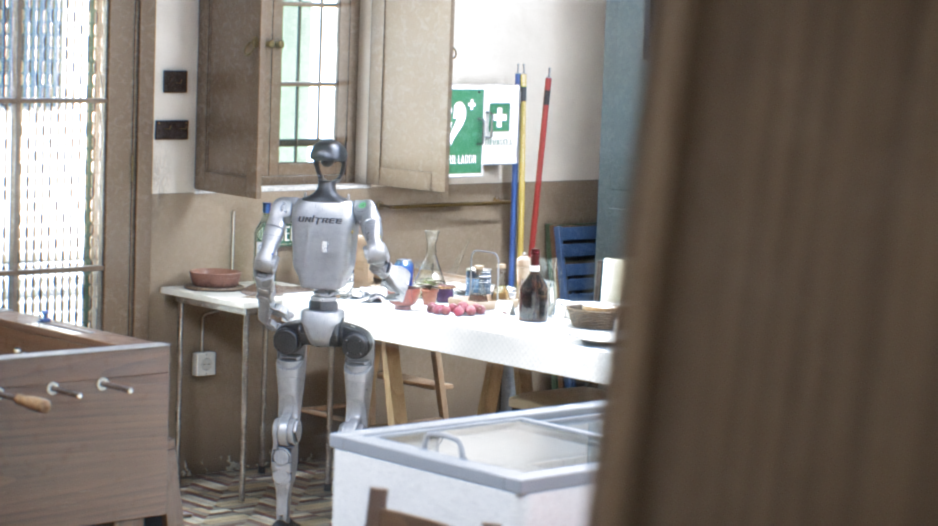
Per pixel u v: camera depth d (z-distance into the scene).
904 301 1.312
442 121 9.027
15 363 5.552
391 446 4.948
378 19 9.225
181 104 8.685
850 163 1.346
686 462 1.418
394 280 7.823
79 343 5.942
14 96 8.228
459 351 7.656
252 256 8.977
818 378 1.351
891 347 1.316
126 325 8.622
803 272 1.365
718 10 1.427
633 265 1.433
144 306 8.650
